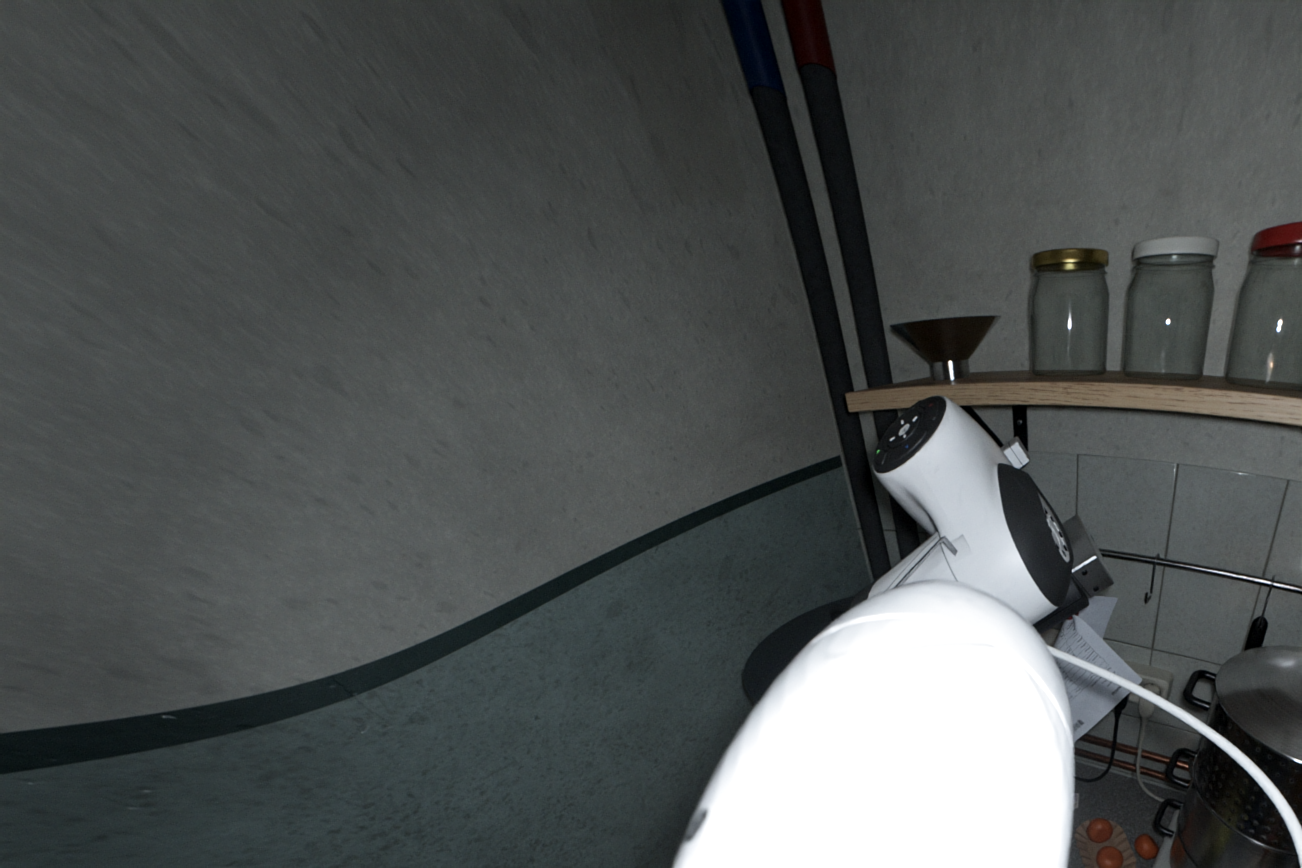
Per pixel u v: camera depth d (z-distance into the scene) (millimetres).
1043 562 310
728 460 623
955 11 396
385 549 372
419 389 363
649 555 584
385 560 374
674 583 632
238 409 318
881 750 96
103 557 303
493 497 417
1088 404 423
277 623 344
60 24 285
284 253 321
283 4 317
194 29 303
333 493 346
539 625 497
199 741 336
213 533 320
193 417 310
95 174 290
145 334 300
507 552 443
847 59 438
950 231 492
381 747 406
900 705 105
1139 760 973
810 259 507
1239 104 364
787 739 98
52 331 288
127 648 313
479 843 511
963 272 520
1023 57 393
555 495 461
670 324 487
